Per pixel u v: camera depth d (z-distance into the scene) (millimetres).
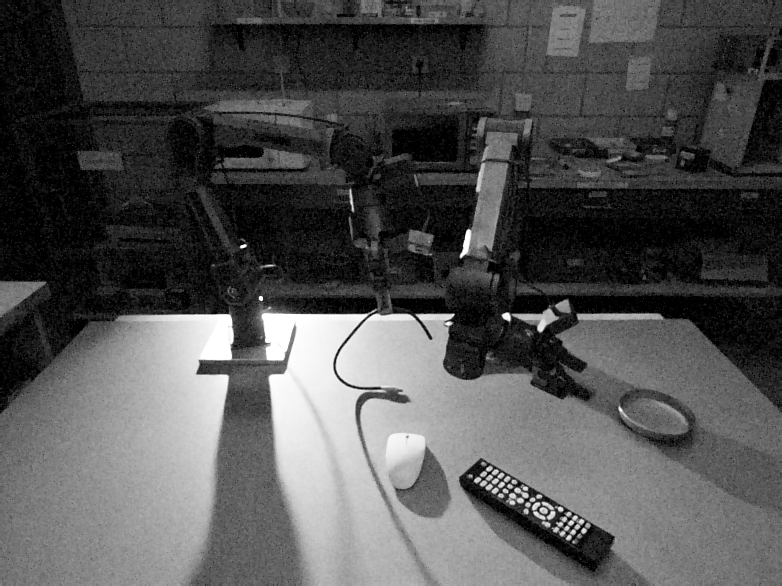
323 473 803
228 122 912
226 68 2664
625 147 2539
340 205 2384
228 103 2525
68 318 2607
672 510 743
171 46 2626
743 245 2609
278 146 915
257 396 966
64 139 5107
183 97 2727
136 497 763
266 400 956
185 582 648
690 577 654
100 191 2952
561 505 724
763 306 2937
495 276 773
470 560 674
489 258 785
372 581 649
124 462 823
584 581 649
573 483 786
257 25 2581
